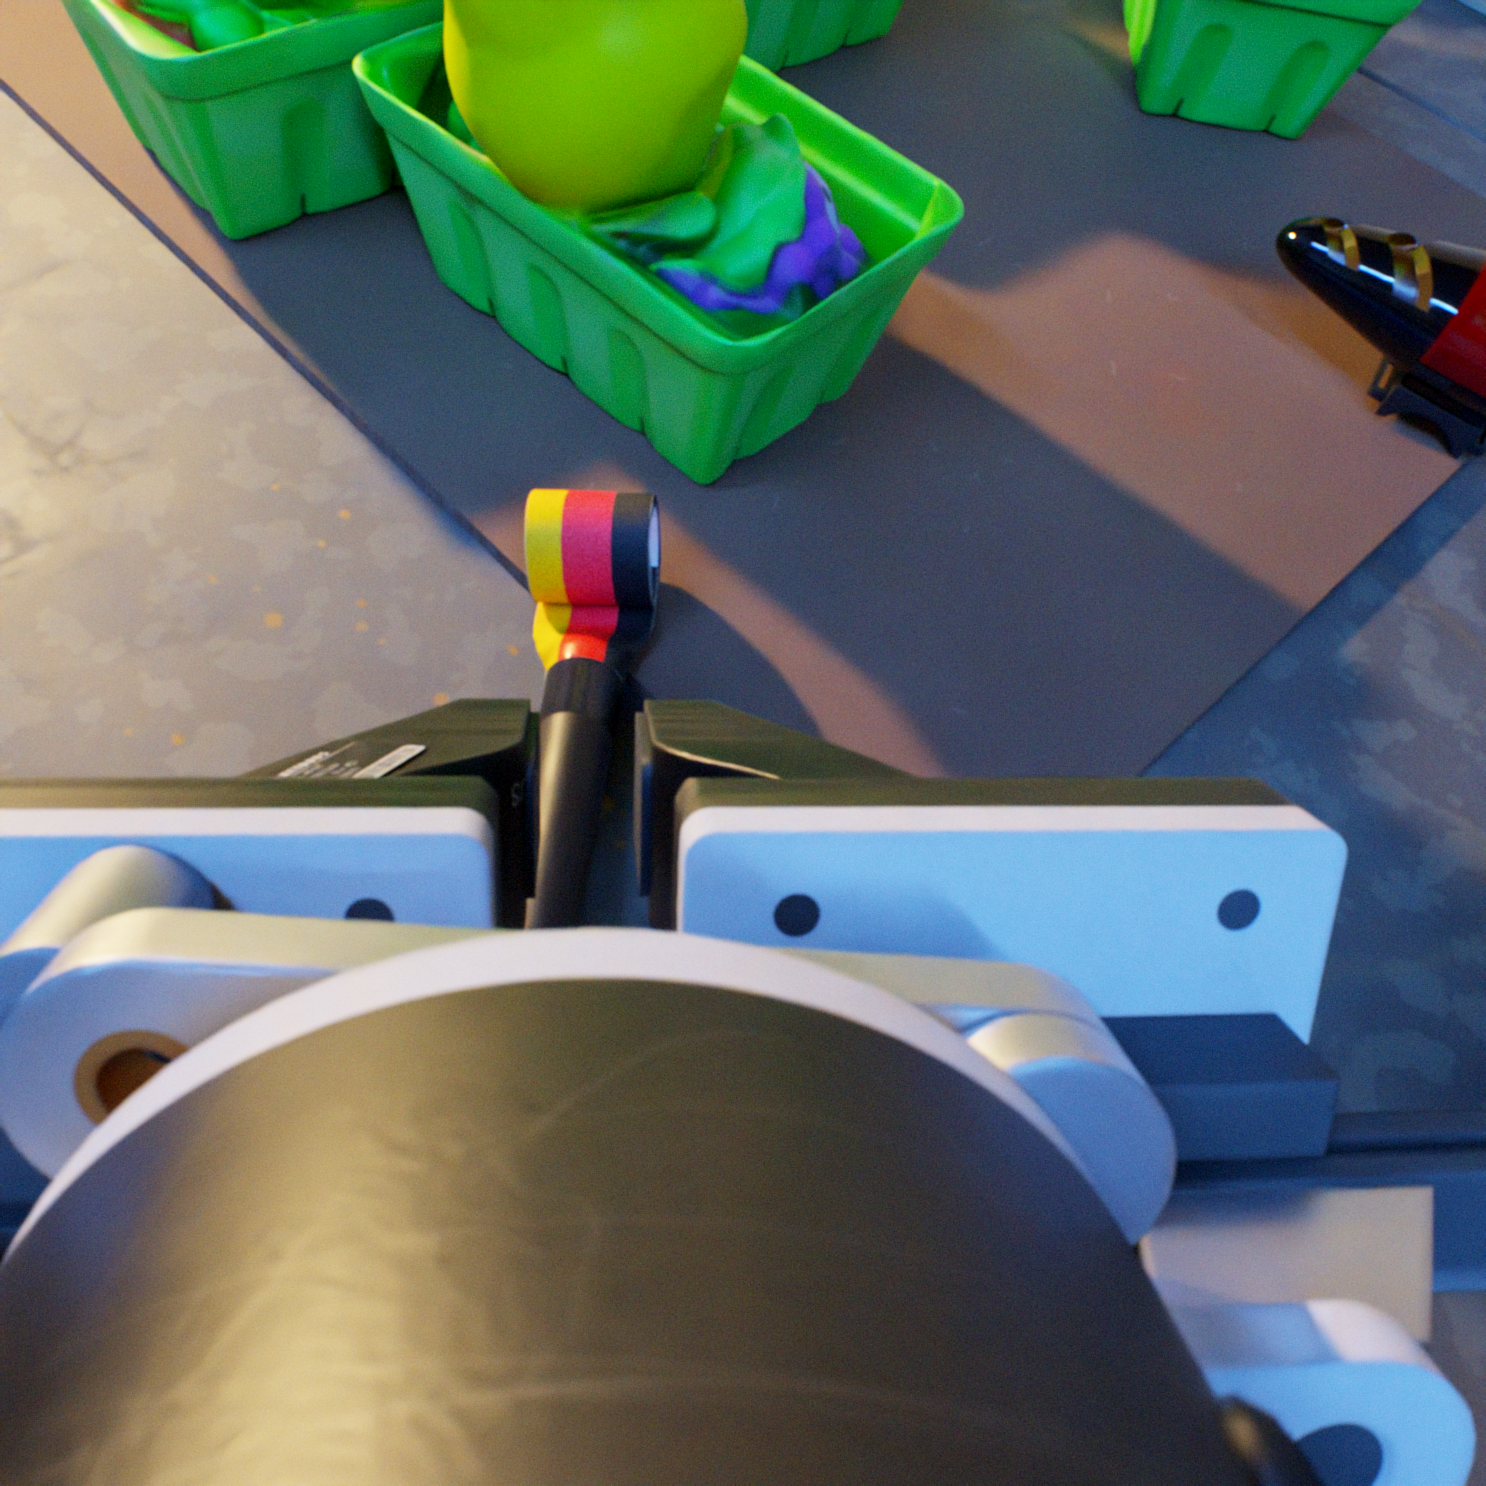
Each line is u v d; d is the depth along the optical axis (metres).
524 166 0.230
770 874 0.079
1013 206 0.356
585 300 0.258
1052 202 0.360
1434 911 0.249
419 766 0.120
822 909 0.080
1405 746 0.271
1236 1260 0.072
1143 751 0.255
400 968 0.052
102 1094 0.059
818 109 0.279
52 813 0.076
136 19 0.262
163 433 0.275
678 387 0.255
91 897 0.067
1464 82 0.441
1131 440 0.307
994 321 0.326
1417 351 0.299
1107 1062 0.060
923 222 0.261
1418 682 0.282
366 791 0.081
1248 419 0.317
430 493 0.273
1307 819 0.084
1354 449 0.316
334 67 0.281
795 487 0.284
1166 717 0.261
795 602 0.265
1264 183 0.379
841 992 0.054
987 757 0.250
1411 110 0.425
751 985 0.051
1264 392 0.324
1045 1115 0.058
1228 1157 0.080
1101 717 0.259
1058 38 0.412
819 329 0.250
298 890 0.075
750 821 0.079
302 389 0.288
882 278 0.255
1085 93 0.395
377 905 0.076
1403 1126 0.084
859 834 0.078
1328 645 0.284
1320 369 0.332
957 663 0.262
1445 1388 0.062
